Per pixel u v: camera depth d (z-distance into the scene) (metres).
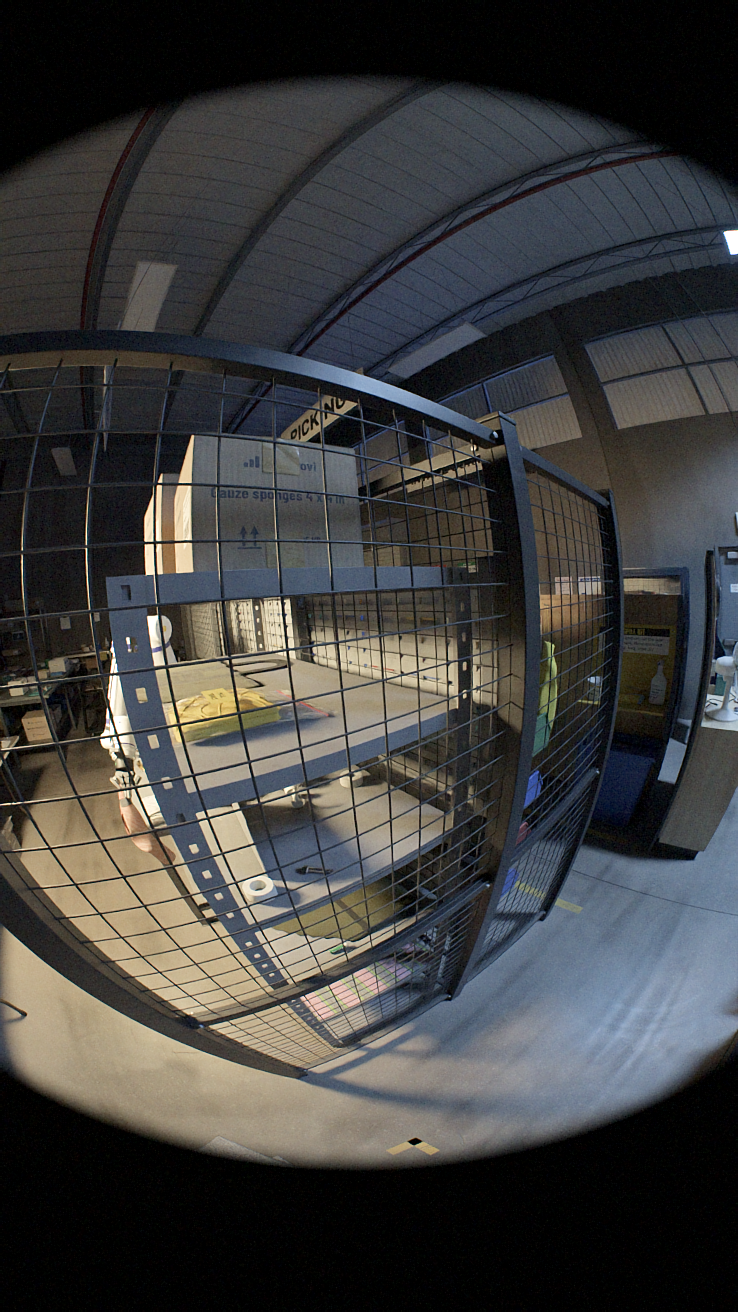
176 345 0.192
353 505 0.455
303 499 0.417
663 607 1.545
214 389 4.982
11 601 4.395
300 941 0.497
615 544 0.811
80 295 1.703
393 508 6.104
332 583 0.309
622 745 1.592
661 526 2.763
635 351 2.302
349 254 2.108
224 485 0.244
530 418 3.786
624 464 2.924
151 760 0.270
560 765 2.153
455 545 5.143
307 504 0.420
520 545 0.456
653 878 0.987
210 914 1.150
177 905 1.173
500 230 1.476
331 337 3.863
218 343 0.212
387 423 5.846
